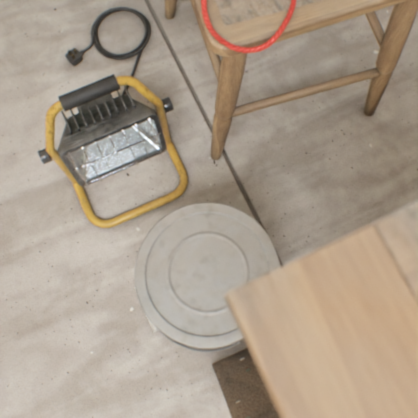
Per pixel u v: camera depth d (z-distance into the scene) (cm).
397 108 117.4
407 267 34.1
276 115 116.8
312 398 31.9
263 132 115.6
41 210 110.5
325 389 32.0
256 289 33.6
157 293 82.9
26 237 108.9
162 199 109.5
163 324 81.3
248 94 118.1
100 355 102.7
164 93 118.0
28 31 122.1
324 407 31.7
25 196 111.3
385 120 116.6
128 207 110.8
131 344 103.3
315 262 34.1
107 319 104.6
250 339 32.8
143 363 102.4
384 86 103.9
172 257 84.3
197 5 72.4
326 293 33.6
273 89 118.5
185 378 101.7
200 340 80.7
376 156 114.3
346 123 116.3
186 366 102.3
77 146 86.9
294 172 113.2
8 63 119.8
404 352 32.6
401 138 115.5
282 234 109.5
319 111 117.1
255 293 33.5
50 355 102.6
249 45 71.3
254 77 119.2
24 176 112.5
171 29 122.5
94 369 102.0
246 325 33.0
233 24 71.5
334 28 122.8
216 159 113.4
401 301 33.5
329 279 33.8
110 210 110.6
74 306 105.2
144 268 83.7
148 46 121.2
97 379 101.5
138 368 102.1
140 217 110.3
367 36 122.3
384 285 33.7
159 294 82.8
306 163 113.7
